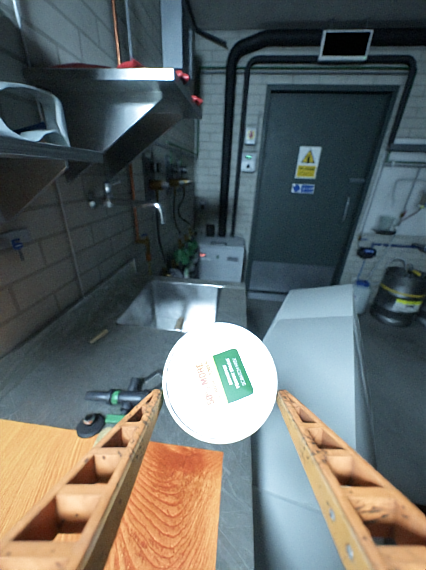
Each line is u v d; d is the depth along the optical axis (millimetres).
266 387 132
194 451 432
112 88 550
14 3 472
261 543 584
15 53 492
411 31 1751
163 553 315
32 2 520
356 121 2156
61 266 675
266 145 2319
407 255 2550
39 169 442
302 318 1116
